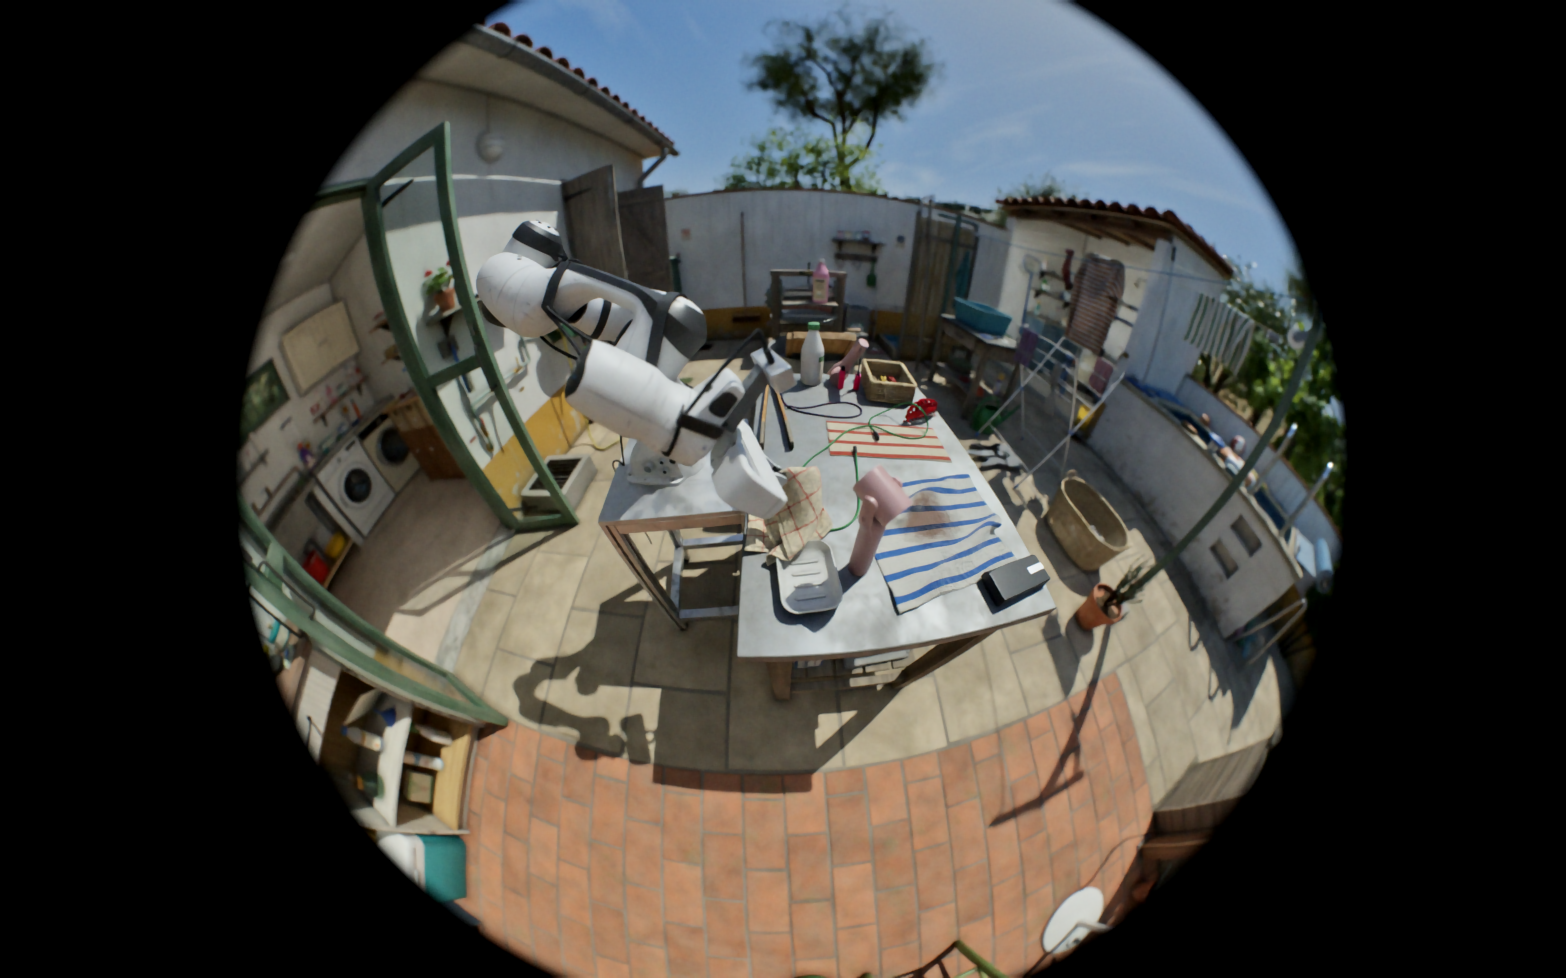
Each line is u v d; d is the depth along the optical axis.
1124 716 0.614
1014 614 0.391
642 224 2.330
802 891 0.389
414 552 1.160
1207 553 0.898
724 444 0.394
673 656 1.047
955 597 0.425
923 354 3.355
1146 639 0.852
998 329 2.126
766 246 3.106
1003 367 3.694
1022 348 1.548
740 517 0.697
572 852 0.363
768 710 0.912
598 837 0.447
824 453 0.694
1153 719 0.523
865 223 2.908
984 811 0.536
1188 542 0.632
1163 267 0.981
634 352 0.325
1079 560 1.267
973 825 0.504
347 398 0.949
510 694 0.772
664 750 0.763
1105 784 0.421
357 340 0.867
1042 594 0.410
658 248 2.564
